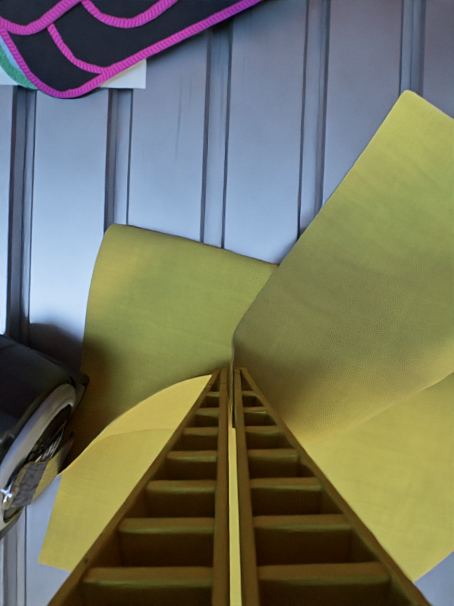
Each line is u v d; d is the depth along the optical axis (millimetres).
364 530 71
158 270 181
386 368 163
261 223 198
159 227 198
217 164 209
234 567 202
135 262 183
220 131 209
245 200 198
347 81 196
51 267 199
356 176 196
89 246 198
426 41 196
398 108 195
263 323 170
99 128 197
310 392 160
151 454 200
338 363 164
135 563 76
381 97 197
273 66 196
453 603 205
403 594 60
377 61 196
